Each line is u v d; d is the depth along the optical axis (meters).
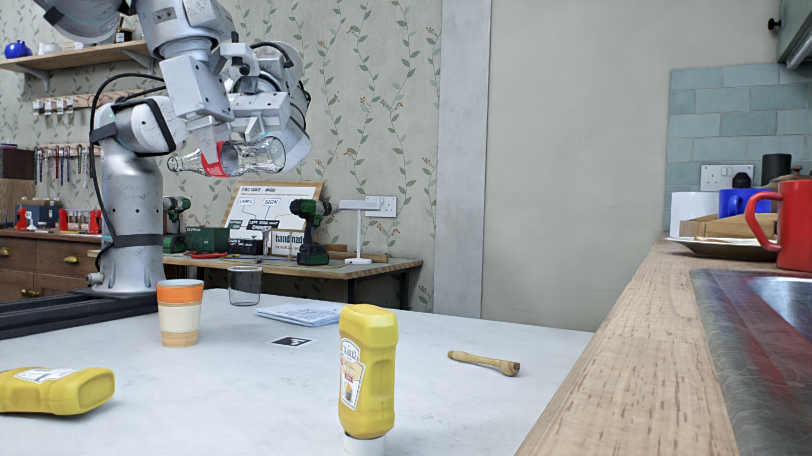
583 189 2.009
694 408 0.154
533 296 2.094
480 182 2.166
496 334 1.123
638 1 1.917
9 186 3.232
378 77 2.351
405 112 2.302
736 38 1.796
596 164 1.988
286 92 0.964
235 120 0.916
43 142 3.317
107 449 0.554
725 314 0.282
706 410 0.152
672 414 0.149
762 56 1.767
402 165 2.313
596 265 1.996
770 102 1.754
